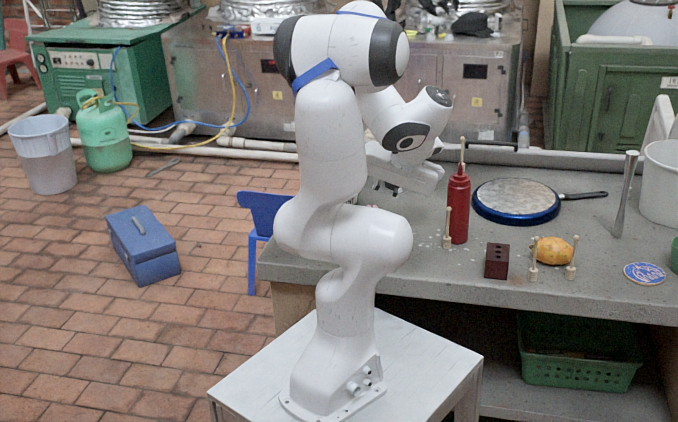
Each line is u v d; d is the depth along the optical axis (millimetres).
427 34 3884
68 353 2548
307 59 1033
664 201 1638
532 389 1748
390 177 1597
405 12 4248
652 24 3608
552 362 1698
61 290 2914
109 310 2772
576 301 1447
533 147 3725
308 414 1260
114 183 3807
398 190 1649
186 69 4122
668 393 1697
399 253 1134
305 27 1037
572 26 4299
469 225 1708
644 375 1776
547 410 1683
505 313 2025
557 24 3791
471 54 3710
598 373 1778
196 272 2992
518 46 3663
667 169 1593
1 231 3378
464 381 1347
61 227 3393
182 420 2231
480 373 1408
